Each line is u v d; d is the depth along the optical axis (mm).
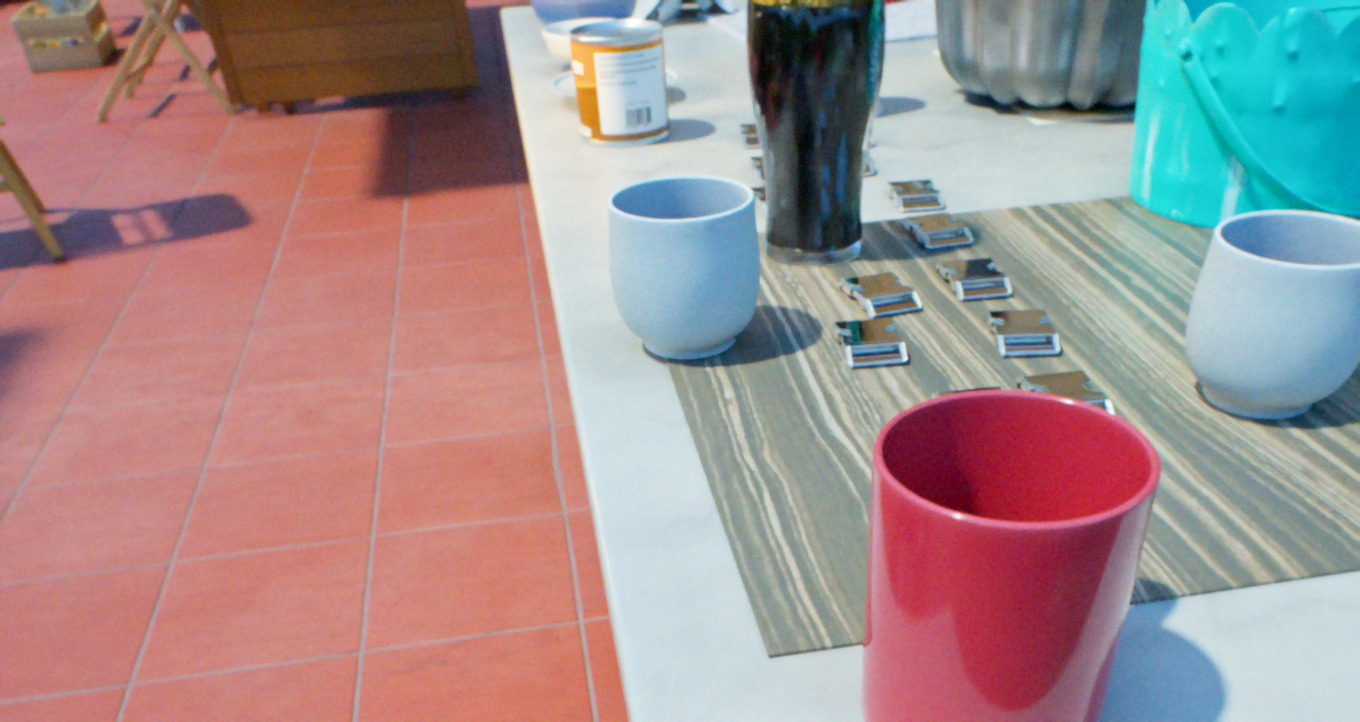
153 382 2401
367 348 2503
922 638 326
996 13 897
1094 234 726
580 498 1983
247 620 1735
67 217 3282
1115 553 303
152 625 1734
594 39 866
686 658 409
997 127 929
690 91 1053
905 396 559
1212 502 476
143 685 1621
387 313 2653
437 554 1859
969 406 350
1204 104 680
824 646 409
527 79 1110
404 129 3912
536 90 1074
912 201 778
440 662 1641
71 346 2560
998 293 647
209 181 3509
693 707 388
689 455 523
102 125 4080
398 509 1973
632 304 574
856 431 533
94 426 2251
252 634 1707
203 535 1926
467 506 1974
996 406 350
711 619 426
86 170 3643
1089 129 916
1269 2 773
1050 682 326
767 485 497
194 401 2324
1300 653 401
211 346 2537
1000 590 304
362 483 2046
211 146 3818
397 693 1590
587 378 589
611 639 1671
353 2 3917
